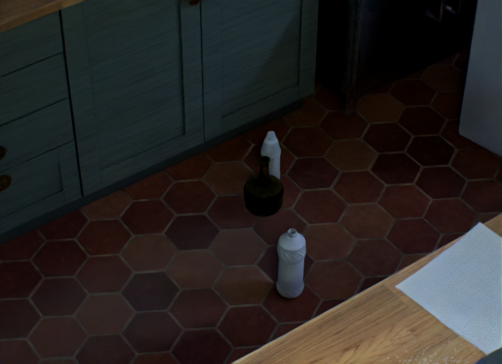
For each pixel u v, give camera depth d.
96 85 3.503
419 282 2.423
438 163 4.046
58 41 3.302
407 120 4.214
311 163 4.039
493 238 2.517
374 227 3.814
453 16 4.150
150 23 3.487
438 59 4.249
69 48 3.342
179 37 3.595
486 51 3.797
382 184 3.965
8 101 3.319
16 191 3.558
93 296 3.583
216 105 3.869
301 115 4.229
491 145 4.017
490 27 3.729
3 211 3.573
